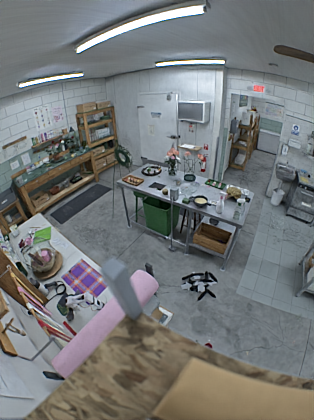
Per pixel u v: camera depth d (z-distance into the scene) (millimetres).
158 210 2436
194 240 2356
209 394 132
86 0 383
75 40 894
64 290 1131
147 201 2649
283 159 3134
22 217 3047
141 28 912
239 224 1742
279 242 2639
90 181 4430
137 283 675
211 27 866
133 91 3796
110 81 3932
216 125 3287
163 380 217
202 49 1568
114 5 500
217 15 646
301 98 2273
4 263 711
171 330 303
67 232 2900
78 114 3660
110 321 539
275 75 2311
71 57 1351
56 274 1267
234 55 1654
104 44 1186
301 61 1108
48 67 1441
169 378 220
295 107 2443
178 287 2121
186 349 269
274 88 2476
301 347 1236
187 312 1840
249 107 5902
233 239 1924
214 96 2959
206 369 175
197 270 2324
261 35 820
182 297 2005
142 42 1295
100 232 2923
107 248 2641
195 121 3189
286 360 1167
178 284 2157
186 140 3852
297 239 2653
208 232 2518
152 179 2520
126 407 166
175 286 2134
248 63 1967
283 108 5460
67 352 412
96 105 3867
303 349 1206
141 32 1003
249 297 1928
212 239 2422
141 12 635
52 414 115
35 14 329
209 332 1619
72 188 3793
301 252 2410
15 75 1175
